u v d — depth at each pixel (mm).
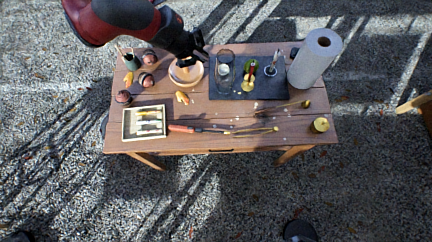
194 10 2158
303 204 1510
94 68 1926
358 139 1687
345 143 1677
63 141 1692
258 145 868
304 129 890
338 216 1497
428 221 1463
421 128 1694
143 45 2009
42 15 2157
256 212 1506
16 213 1508
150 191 1557
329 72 1892
